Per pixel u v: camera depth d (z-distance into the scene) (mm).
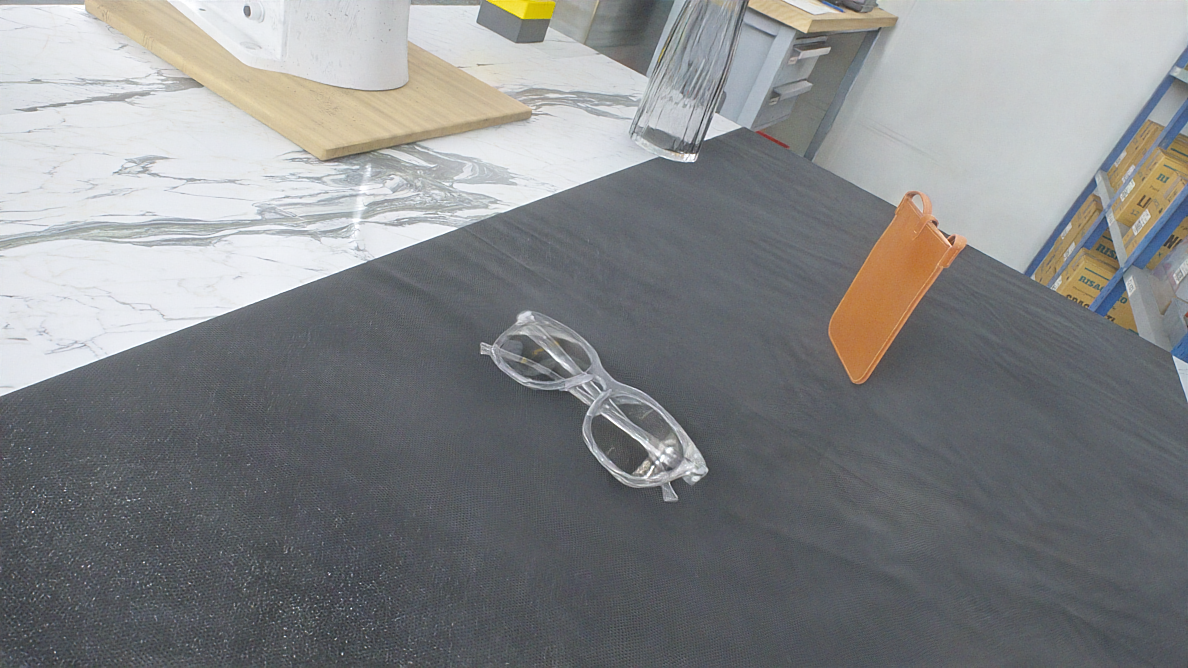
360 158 604
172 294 406
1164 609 479
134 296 395
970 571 444
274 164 552
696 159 879
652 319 553
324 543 316
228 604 281
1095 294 2487
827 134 3685
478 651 300
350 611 295
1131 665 425
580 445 418
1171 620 472
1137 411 727
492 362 450
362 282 470
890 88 3490
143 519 297
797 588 386
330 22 648
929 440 548
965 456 548
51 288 380
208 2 701
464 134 713
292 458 345
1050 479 563
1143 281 1883
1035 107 3249
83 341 360
